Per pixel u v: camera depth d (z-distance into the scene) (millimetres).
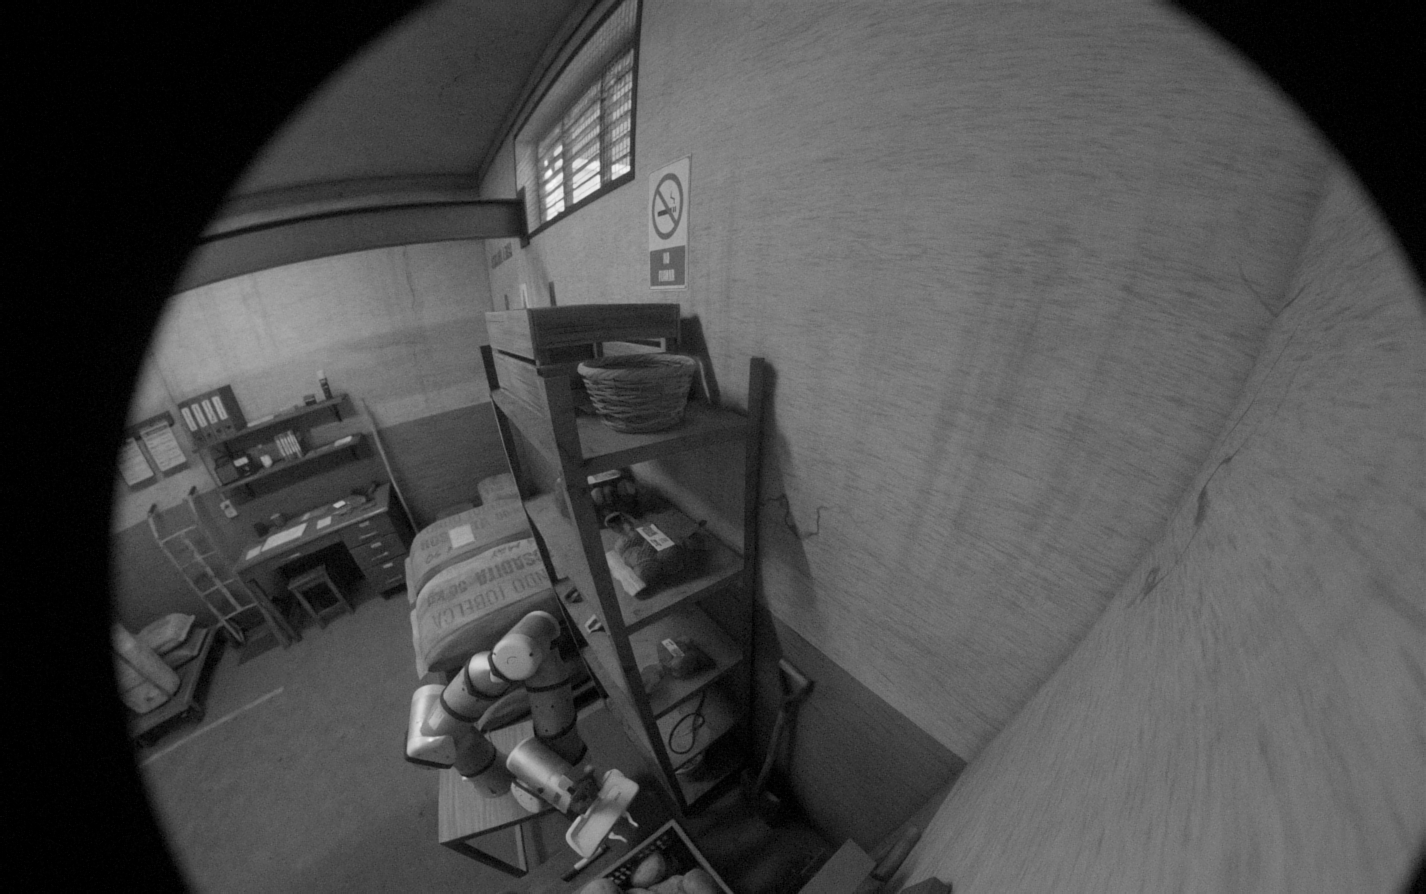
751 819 1614
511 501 2027
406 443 2299
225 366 1082
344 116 608
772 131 444
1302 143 108
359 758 1394
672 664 1064
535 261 1345
